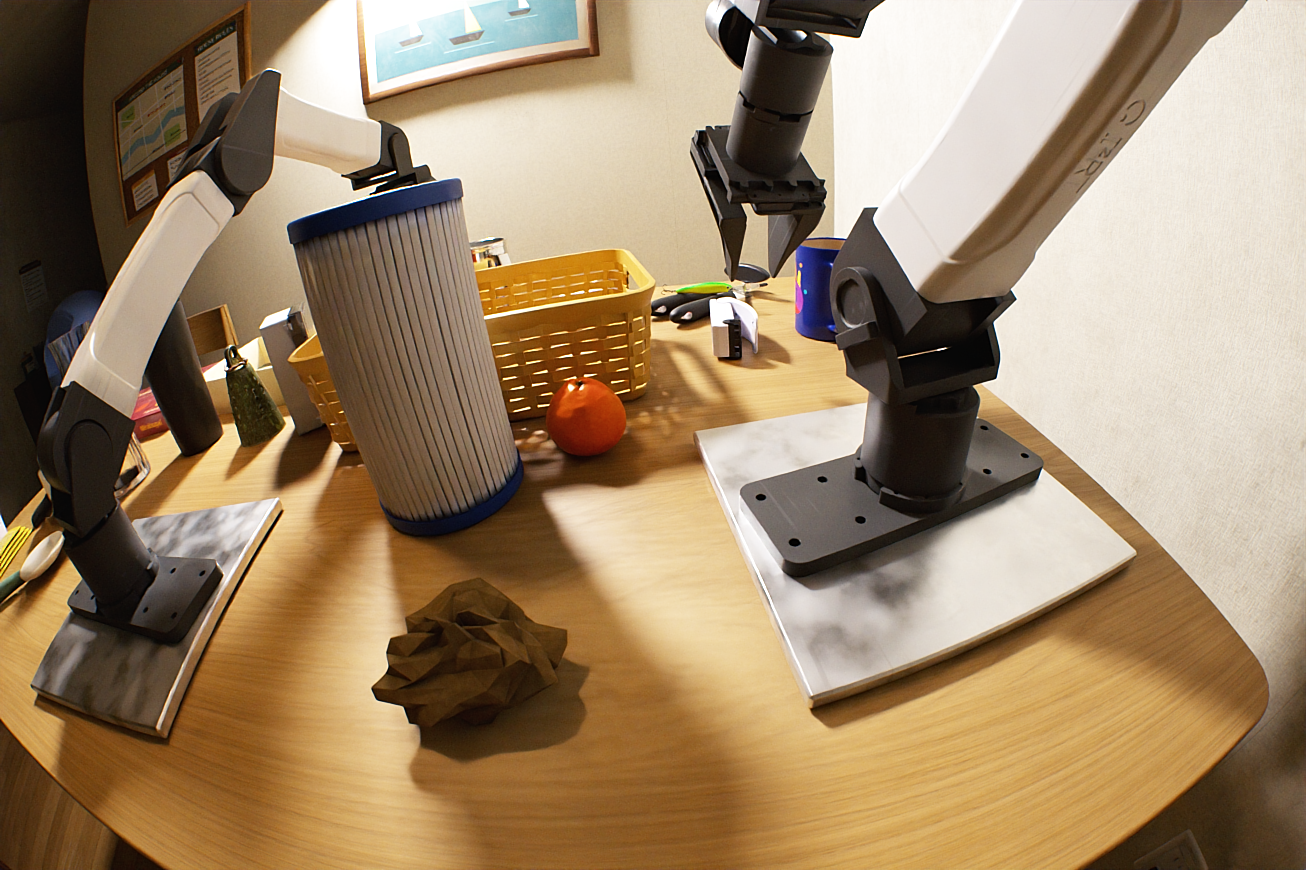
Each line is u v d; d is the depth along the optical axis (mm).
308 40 831
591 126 1087
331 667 201
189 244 249
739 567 260
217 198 262
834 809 144
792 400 419
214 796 120
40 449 140
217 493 342
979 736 158
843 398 416
